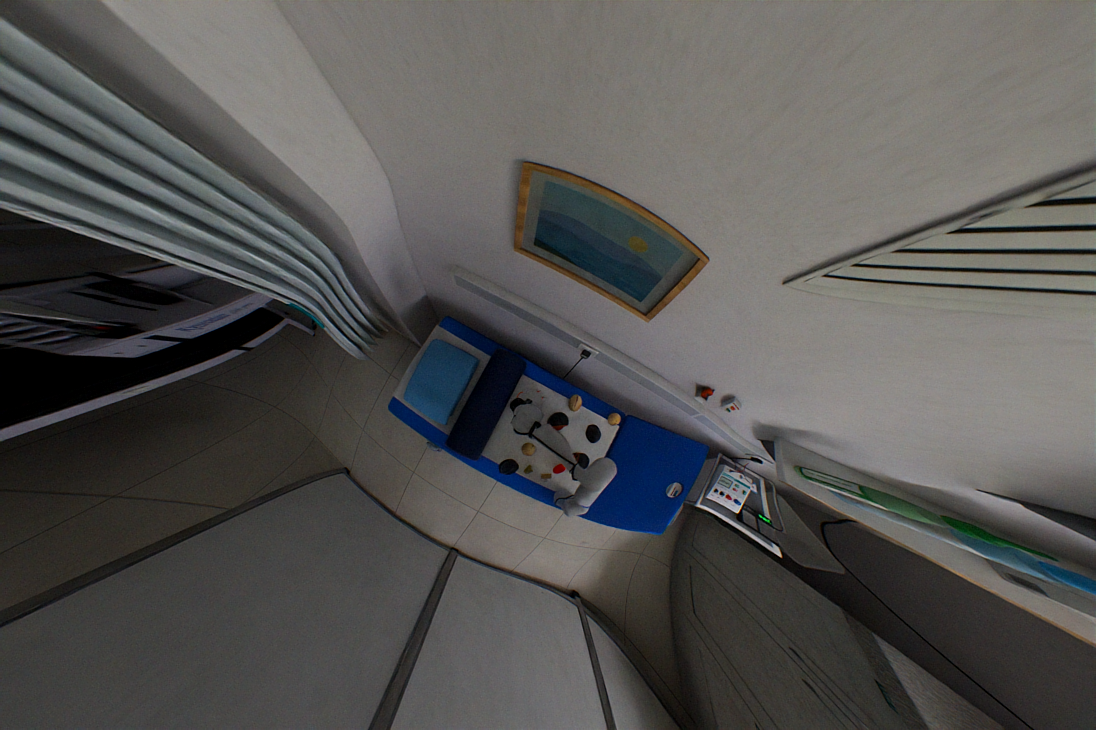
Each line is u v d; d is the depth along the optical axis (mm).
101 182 584
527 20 292
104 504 1580
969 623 1294
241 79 466
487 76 340
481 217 793
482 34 320
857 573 1415
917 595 1343
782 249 338
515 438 1423
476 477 1921
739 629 1344
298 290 842
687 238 464
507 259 956
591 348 1136
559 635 1215
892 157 274
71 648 802
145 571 898
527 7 288
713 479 1218
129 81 593
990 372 433
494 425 1388
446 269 1265
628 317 899
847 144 269
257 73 474
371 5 384
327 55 483
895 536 786
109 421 1711
